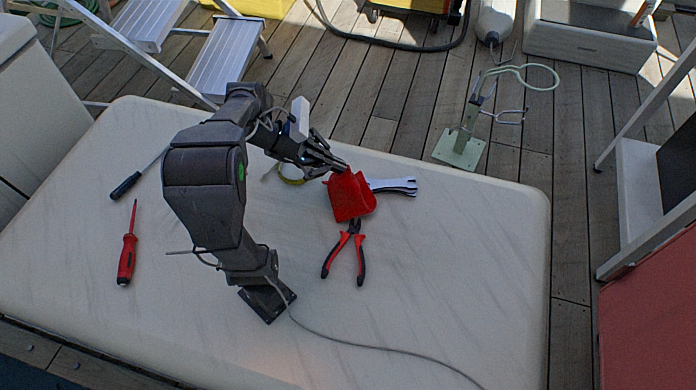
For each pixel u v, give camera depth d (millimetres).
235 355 743
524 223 892
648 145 1544
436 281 819
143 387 1206
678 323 487
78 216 908
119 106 1101
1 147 985
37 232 886
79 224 896
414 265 839
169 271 834
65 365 1239
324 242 869
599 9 2123
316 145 820
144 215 908
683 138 1367
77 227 892
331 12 2455
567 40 2086
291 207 918
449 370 726
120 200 931
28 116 1034
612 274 641
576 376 1293
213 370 734
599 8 2129
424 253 853
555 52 2158
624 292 621
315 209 915
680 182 1318
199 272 833
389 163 986
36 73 1026
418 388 710
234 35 1928
